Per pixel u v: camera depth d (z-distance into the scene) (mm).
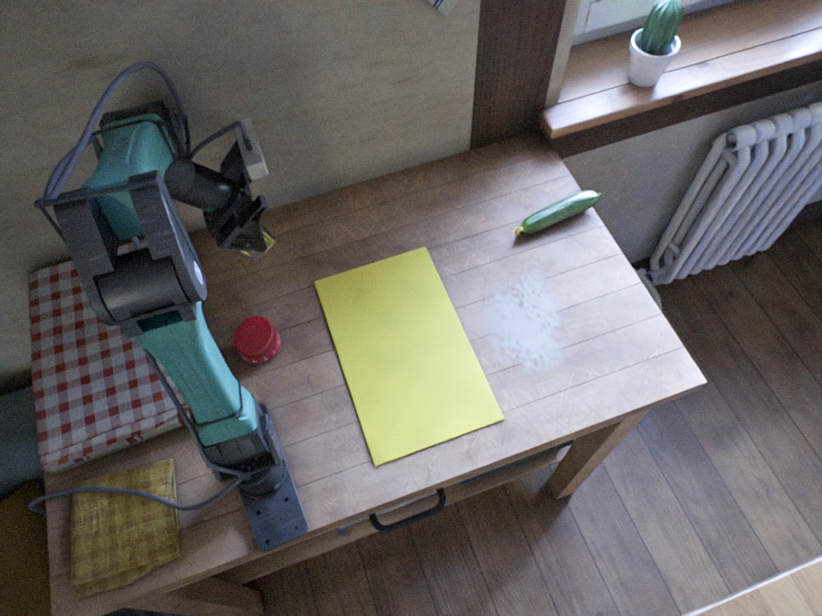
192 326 578
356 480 829
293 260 1016
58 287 950
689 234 1671
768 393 1726
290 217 1060
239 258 1021
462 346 922
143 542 790
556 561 1525
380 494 819
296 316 961
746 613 1059
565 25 957
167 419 840
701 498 1589
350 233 1039
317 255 1018
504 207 1055
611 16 1100
